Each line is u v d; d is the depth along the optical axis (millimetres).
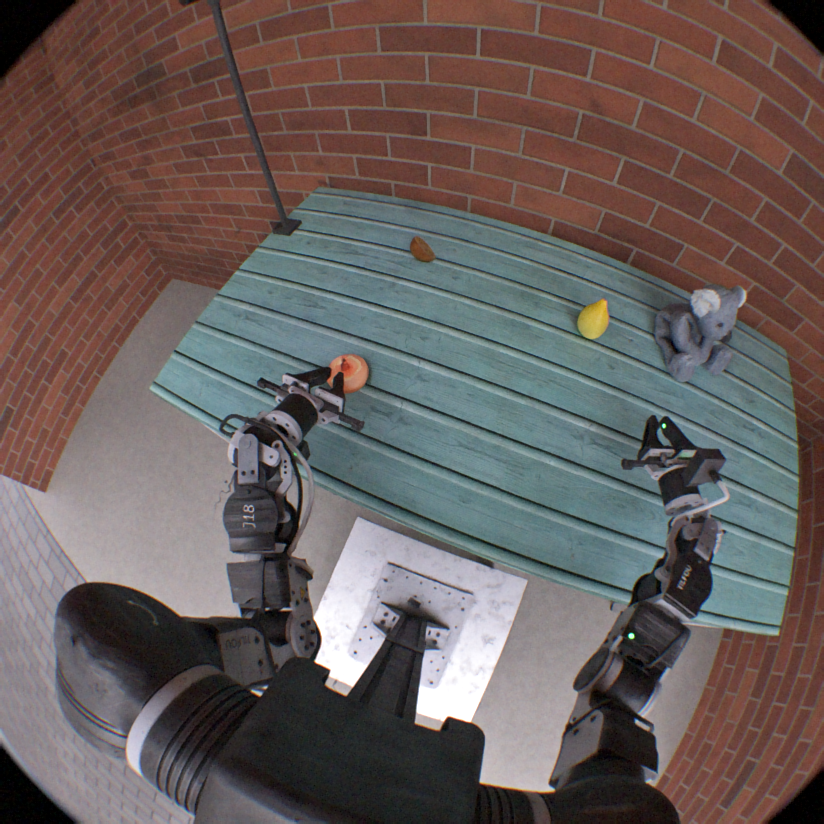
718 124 375
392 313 694
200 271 1726
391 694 263
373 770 105
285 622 319
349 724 142
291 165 907
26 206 755
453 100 598
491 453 571
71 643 95
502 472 557
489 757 902
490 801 106
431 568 799
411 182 851
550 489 542
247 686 216
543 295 706
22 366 1067
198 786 76
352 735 131
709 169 471
